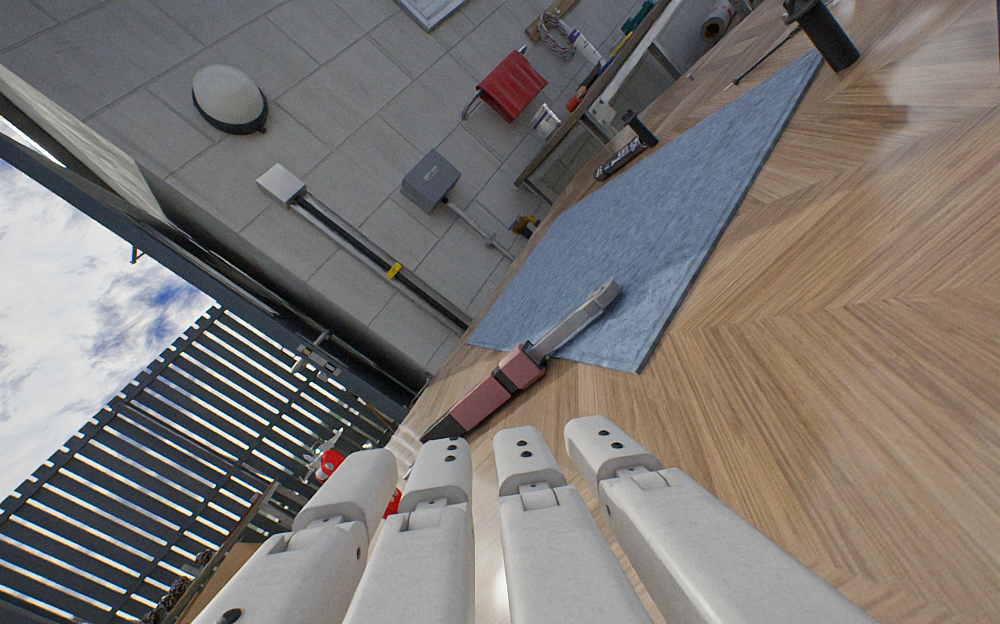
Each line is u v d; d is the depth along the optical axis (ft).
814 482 0.412
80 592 8.603
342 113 4.034
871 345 0.456
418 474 0.251
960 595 0.288
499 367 1.233
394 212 4.064
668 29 6.966
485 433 1.244
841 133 0.761
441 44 4.751
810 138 0.836
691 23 7.346
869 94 0.769
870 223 0.568
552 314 1.433
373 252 3.843
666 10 4.368
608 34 6.196
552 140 3.853
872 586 0.328
